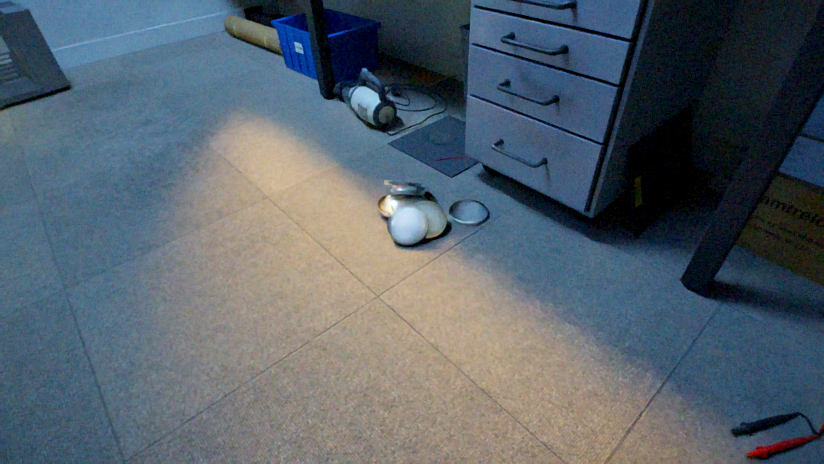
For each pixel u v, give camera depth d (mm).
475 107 1058
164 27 2294
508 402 711
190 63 2075
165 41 2328
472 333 819
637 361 762
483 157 1119
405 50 1954
